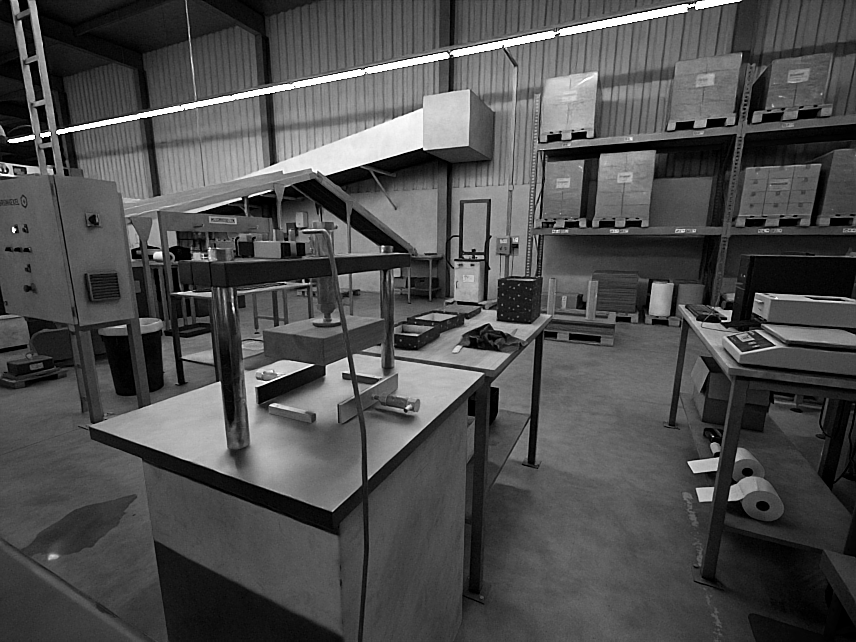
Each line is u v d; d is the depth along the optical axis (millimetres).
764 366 1417
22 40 2577
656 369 4221
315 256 931
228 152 11568
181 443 772
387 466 715
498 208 8618
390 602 846
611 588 1549
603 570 1633
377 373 1186
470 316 2146
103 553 1702
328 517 586
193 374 3958
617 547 1757
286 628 760
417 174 9276
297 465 700
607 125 7499
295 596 731
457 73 8512
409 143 7724
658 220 7426
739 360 1405
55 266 2125
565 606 1471
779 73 5319
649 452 2553
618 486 2195
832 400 2696
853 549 1267
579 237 8045
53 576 270
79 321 2170
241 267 668
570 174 6595
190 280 682
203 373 3990
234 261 670
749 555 1717
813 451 2580
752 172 5614
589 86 6260
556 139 7079
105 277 2249
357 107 9634
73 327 2960
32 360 3693
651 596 1515
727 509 1618
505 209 8559
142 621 1401
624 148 6949
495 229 8725
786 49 6300
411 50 8801
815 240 6557
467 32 8246
